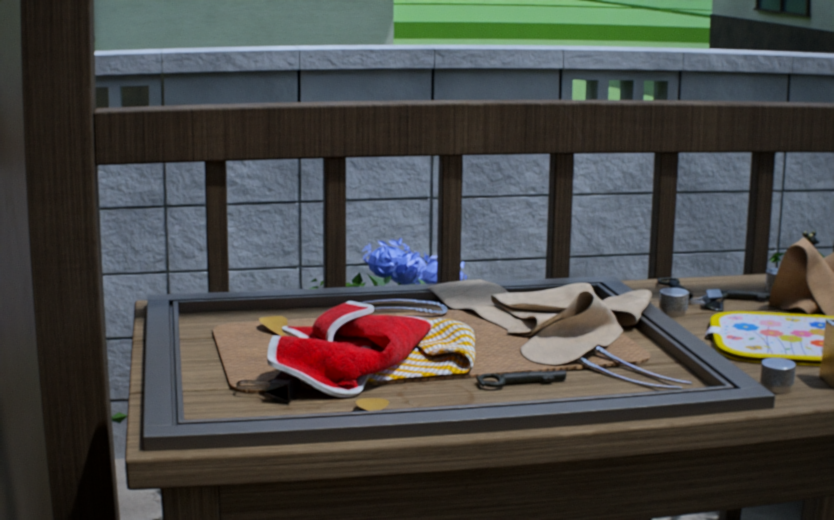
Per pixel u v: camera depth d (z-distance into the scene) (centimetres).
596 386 105.4
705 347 112.2
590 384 105.9
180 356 108.5
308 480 91.7
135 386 104.1
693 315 126.6
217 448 91.3
